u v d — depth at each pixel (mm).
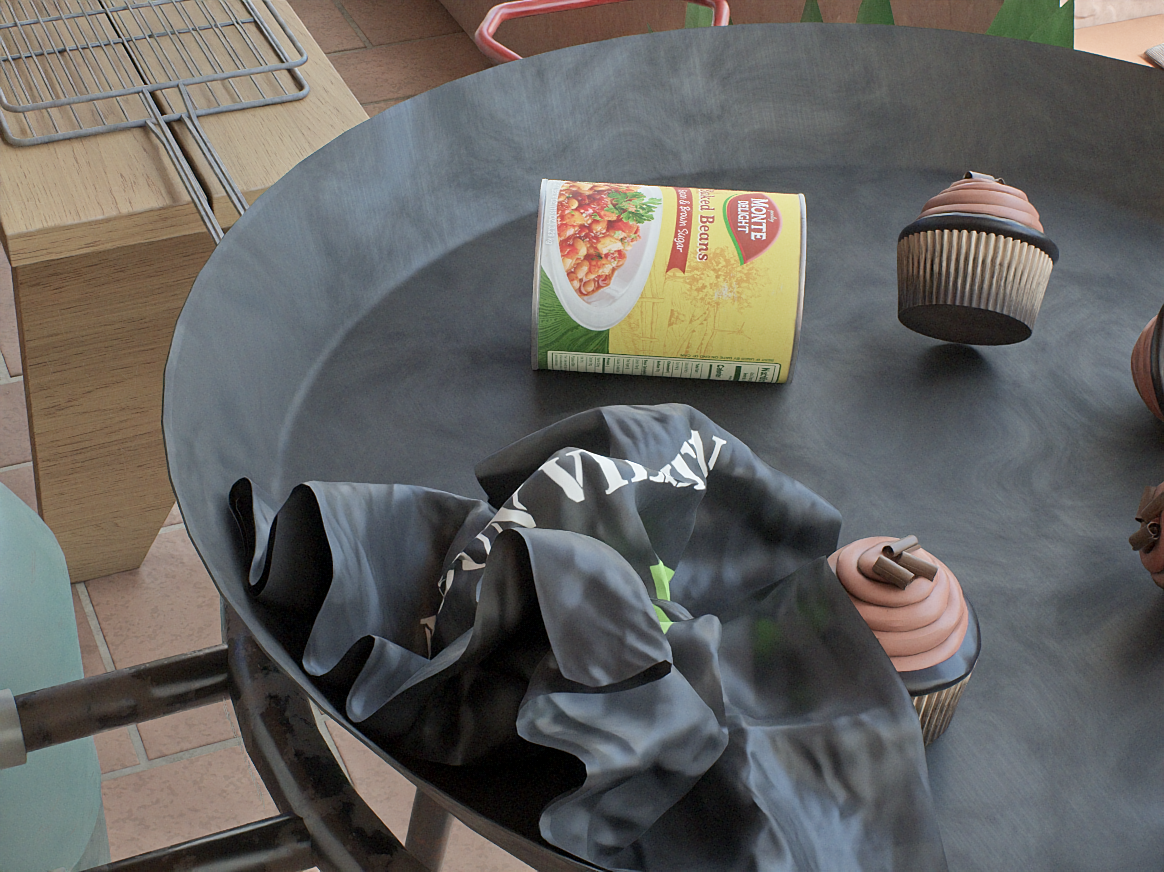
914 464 828
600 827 627
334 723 1788
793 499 751
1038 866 667
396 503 721
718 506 751
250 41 1790
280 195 870
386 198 916
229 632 804
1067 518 805
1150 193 981
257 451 801
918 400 861
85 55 1763
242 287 835
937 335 889
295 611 700
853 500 809
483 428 835
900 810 660
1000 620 758
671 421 725
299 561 695
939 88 1006
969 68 1003
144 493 1894
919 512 805
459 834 1692
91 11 1757
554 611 609
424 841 1141
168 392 756
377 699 661
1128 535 799
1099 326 909
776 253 817
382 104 2657
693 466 722
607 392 857
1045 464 831
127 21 1813
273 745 756
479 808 677
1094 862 670
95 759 1376
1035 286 856
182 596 1910
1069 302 923
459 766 668
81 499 1871
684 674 655
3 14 1805
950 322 868
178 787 1725
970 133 1005
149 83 1654
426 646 709
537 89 967
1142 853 673
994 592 770
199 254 1780
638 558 700
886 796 661
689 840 652
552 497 689
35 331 1759
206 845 721
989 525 800
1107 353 893
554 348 832
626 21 2316
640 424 719
